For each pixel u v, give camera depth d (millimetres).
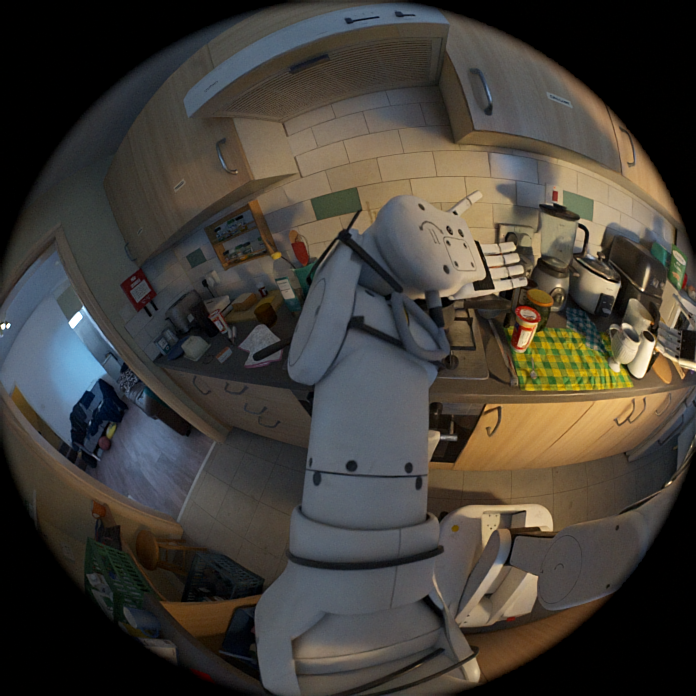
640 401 254
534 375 408
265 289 1065
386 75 242
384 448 99
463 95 189
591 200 316
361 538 72
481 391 437
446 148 471
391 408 111
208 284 1177
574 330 446
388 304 142
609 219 305
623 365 289
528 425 517
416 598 58
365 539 71
